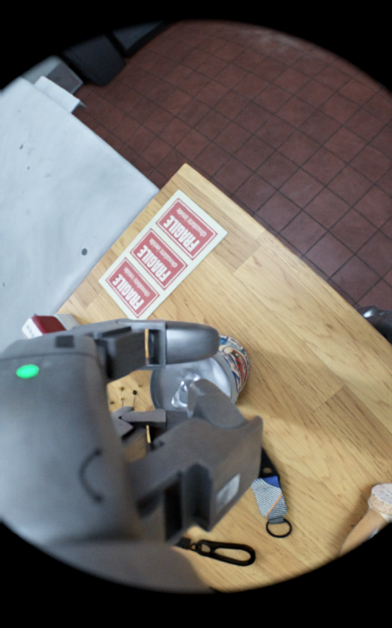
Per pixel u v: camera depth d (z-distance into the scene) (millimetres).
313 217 1102
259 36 1214
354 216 1048
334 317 258
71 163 446
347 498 240
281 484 263
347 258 1052
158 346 136
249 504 272
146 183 394
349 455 244
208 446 78
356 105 1051
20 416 51
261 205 1176
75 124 452
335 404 252
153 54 1428
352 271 1043
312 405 259
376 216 1020
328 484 248
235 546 266
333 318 258
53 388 60
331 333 258
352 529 219
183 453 74
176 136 1334
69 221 437
